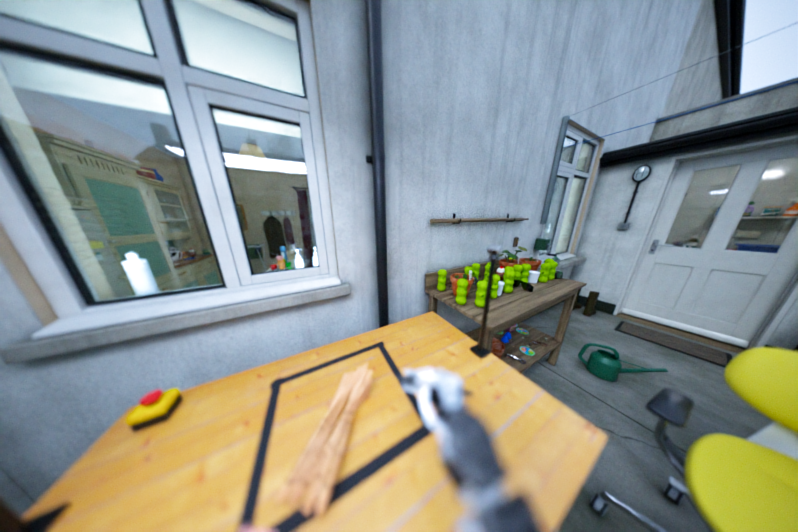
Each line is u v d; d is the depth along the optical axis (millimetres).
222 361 810
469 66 1048
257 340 858
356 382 551
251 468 393
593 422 1121
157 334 687
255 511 334
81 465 403
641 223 2063
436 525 315
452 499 344
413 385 407
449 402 255
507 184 1472
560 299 1237
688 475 545
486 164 1304
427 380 290
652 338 1872
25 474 613
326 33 712
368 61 764
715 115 2463
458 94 1058
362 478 374
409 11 832
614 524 747
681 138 1750
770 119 1413
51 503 348
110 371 651
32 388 577
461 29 972
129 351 662
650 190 1981
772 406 540
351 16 736
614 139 2268
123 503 347
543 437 439
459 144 1147
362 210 950
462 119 1113
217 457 413
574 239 2515
